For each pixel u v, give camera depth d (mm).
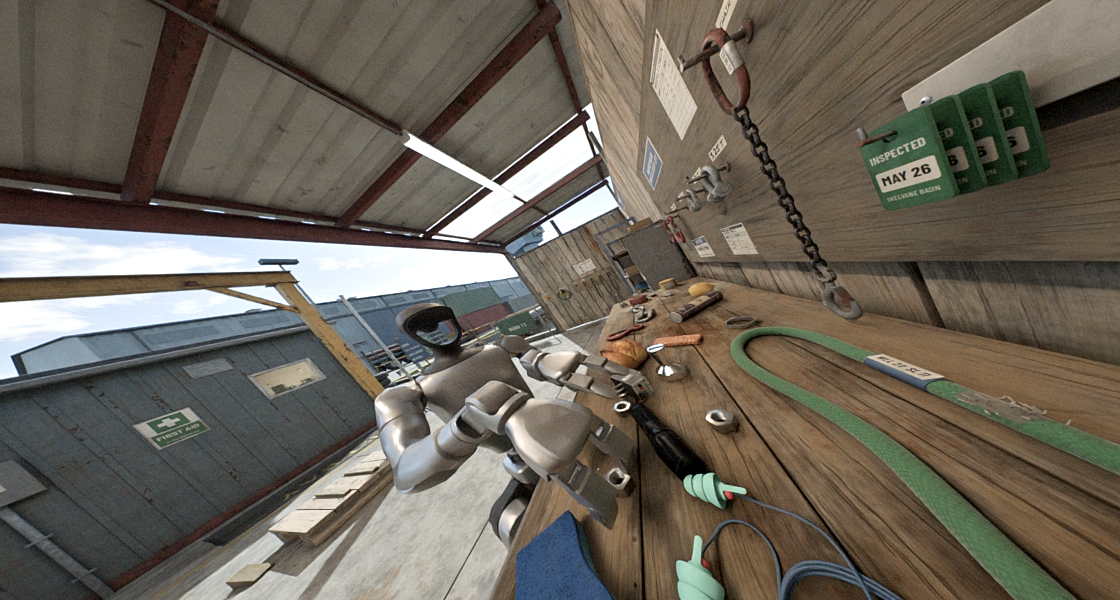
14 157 1050
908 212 261
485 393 265
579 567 188
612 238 4445
